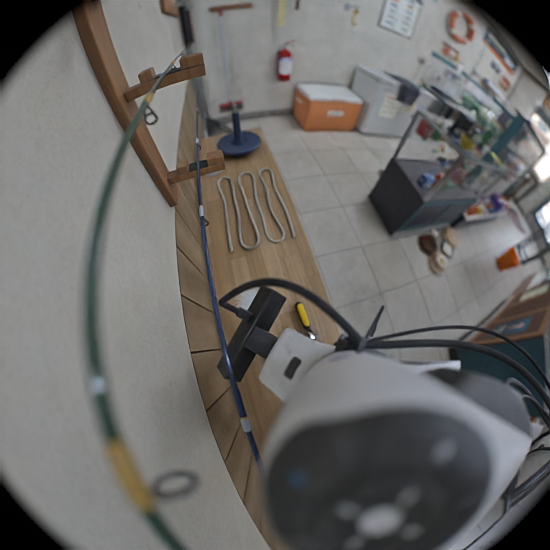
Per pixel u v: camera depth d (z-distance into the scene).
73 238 0.094
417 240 1.518
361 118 1.810
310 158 1.762
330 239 1.475
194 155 0.654
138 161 0.207
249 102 1.771
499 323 0.947
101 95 0.096
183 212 0.410
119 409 0.099
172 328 0.241
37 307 0.056
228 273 0.526
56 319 0.070
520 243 1.440
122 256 0.161
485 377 0.060
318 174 1.690
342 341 0.158
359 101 1.554
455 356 1.141
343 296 1.344
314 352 0.171
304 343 0.180
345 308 1.319
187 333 0.287
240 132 0.603
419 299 1.352
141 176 0.217
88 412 0.070
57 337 0.067
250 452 0.369
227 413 0.338
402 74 1.393
